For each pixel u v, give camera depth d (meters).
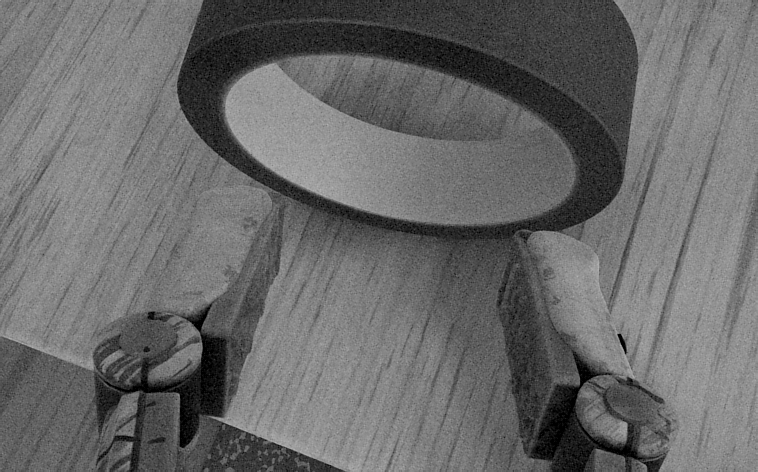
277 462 1.094
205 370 0.096
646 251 0.205
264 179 0.199
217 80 0.154
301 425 0.201
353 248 0.217
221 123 0.173
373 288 0.212
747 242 0.202
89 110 0.245
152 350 0.086
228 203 0.115
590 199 0.170
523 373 0.108
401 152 0.212
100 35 0.255
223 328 0.093
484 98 0.228
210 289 0.098
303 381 0.205
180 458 0.081
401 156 0.212
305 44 0.135
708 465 0.185
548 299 0.108
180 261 0.104
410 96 0.231
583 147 0.149
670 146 0.214
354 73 0.237
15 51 0.257
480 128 0.224
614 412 0.090
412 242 0.215
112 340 0.087
